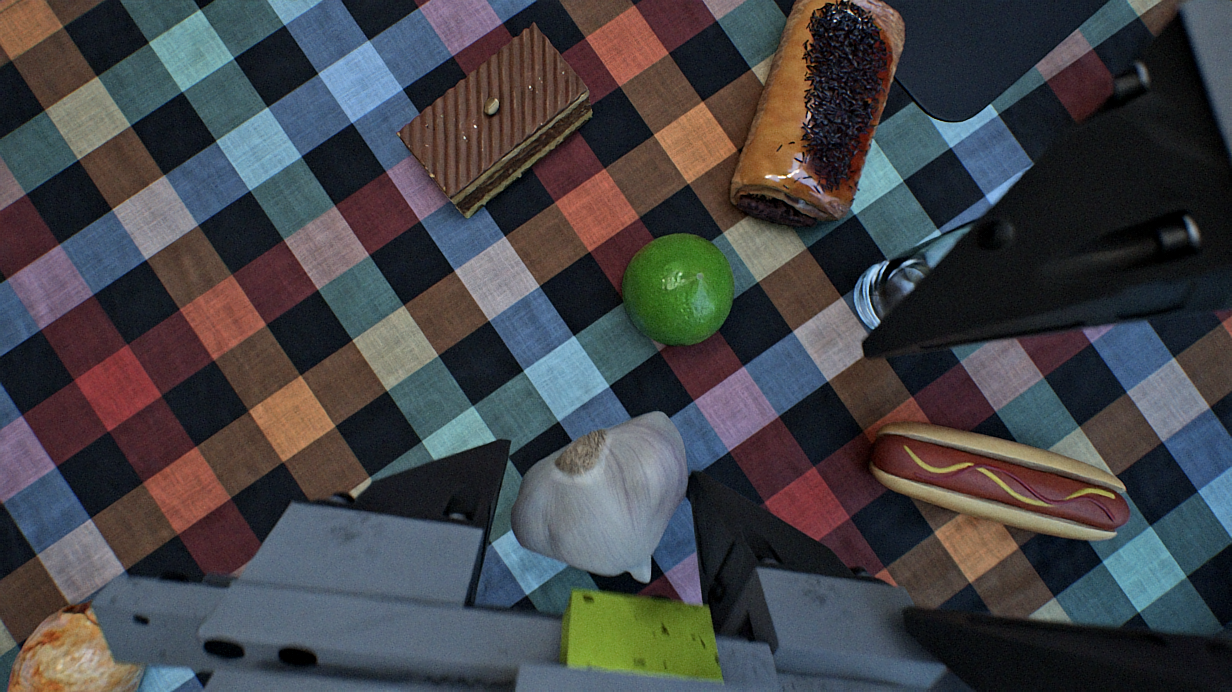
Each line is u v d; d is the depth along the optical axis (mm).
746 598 131
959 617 109
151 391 312
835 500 316
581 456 181
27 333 312
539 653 97
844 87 282
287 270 316
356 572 103
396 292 316
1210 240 76
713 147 323
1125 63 329
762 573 127
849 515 316
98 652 269
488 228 319
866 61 285
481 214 319
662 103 323
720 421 317
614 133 322
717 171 322
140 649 104
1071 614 316
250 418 312
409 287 317
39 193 315
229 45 320
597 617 95
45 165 316
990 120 326
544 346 317
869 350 126
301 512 111
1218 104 75
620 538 170
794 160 277
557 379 316
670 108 323
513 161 300
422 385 315
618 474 174
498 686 99
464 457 160
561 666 86
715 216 321
